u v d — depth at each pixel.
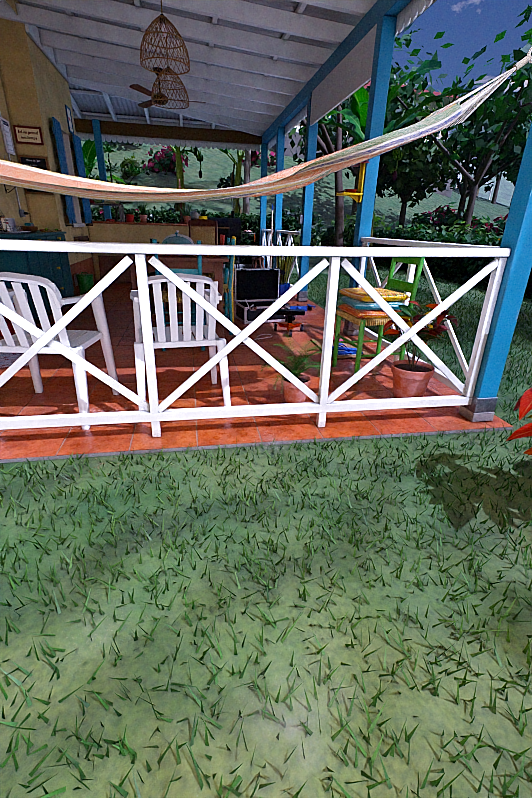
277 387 2.863
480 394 2.355
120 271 1.822
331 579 1.344
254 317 4.680
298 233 6.070
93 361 3.293
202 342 2.353
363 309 2.820
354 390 2.844
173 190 1.933
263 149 8.452
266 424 2.326
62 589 1.259
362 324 2.790
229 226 9.310
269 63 5.135
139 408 2.318
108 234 7.233
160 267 1.861
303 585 1.285
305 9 4.055
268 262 8.574
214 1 3.888
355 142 11.524
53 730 0.936
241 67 5.102
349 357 3.514
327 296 2.042
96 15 4.253
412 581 1.320
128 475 1.853
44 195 5.429
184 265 3.691
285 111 6.454
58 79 5.976
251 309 4.640
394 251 1.979
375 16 3.437
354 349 3.688
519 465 2.001
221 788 0.845
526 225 2.016
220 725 0.952
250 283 4.941
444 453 2.045
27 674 1.049
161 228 7.335
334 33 4.132
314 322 4.828
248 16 3.969
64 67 6.178
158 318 2.209
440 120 1.746
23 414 2.376
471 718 0.988
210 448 2.103
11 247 1.705
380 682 1.027
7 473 1.861
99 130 7.882
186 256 3.668
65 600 1.255
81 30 4.737
